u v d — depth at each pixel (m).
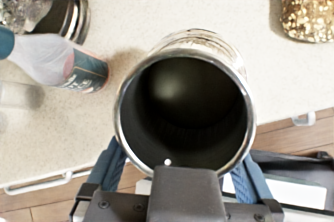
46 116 0.392
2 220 1.549
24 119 0.404
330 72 0.286
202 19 0.330
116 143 0.169
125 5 0.362
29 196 1.494
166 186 0.095
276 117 0.301
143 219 0.103
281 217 0.120
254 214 0.110
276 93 0.302
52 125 0.388
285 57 0.300
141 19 0.354
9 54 0.220
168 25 0.343
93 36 0.374
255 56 0.310
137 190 0.307
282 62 0.301
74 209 0.115
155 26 0.348
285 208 0.274
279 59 0.302
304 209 0.282
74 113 0.378
